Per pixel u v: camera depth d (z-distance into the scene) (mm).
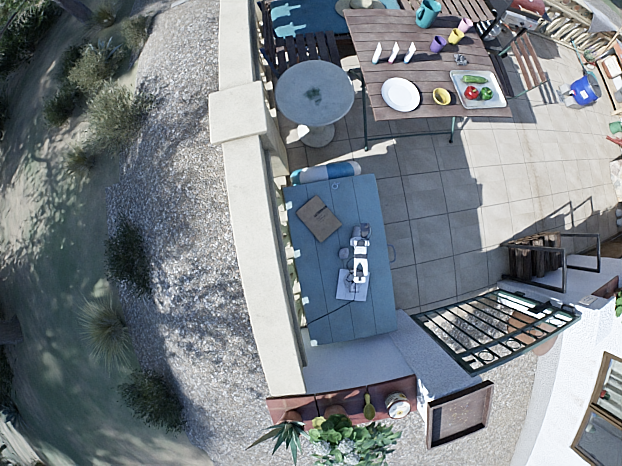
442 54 1267
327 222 1463
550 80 2001
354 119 2001
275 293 1032
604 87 2001
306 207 1456
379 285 1470
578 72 2001
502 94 1244
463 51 1267
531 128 2001
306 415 1022
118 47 2309
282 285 1034
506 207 2001
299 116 1383
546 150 2002
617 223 1977
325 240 1470
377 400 1022
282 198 1923
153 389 2048
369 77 1267
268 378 1032
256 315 1032
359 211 1470
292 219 1470
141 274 2022
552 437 1408
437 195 2001
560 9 1320
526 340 1658
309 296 1470
